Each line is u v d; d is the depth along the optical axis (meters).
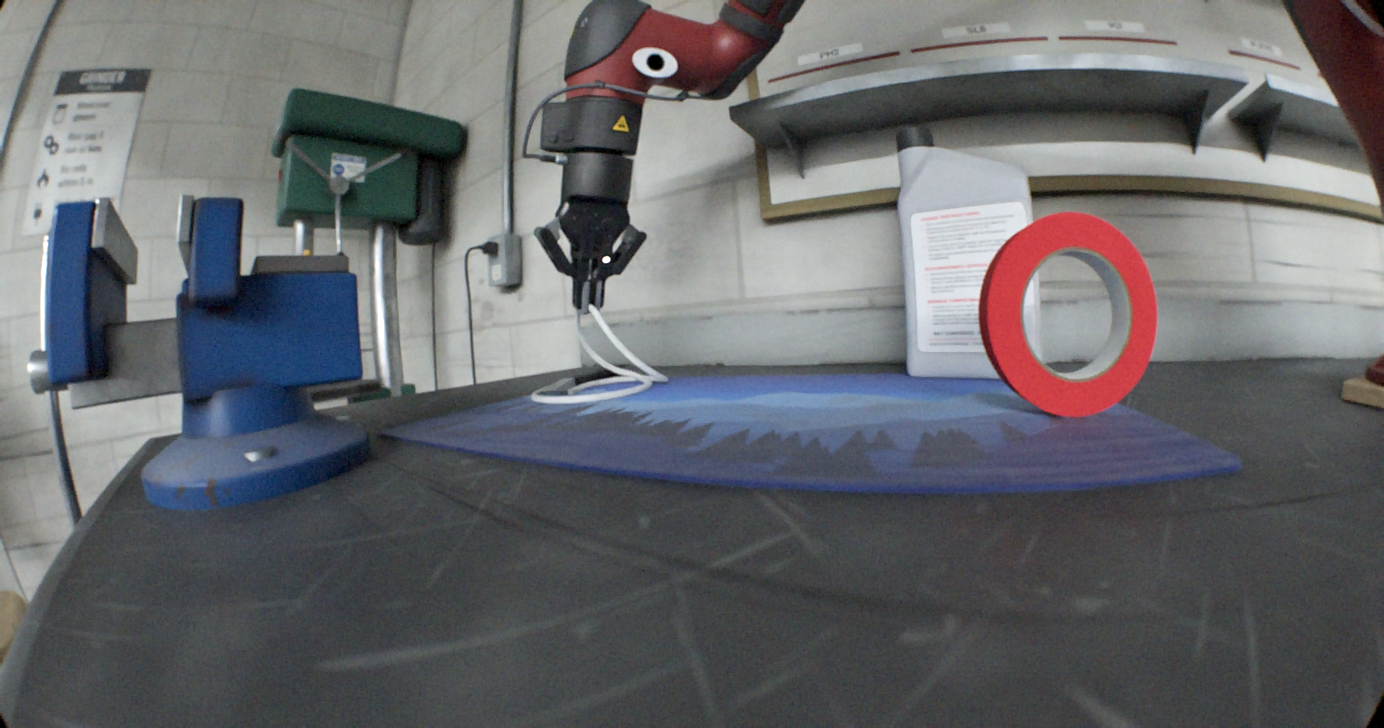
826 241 0.607
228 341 0.164
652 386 0.490
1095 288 0.414
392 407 0.445
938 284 0.385
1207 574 0.053
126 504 0.104
